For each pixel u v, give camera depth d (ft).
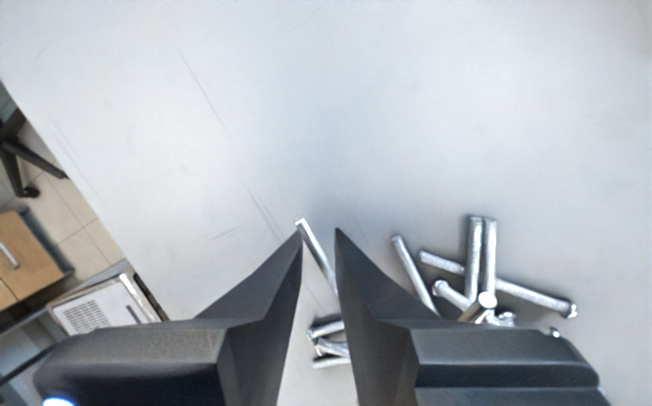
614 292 0.354
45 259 5.261
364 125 0.367
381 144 0.369
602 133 0.308
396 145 0.365
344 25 0.337
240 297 0.256
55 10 0.427
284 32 0.356
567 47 0.293
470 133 0.339
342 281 0.341
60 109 0.483
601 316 0.367
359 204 0.402
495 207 0.358
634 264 0.339
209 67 0.395
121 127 0.463
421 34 0.321
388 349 0.201
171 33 0.393
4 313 6.151
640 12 0.272
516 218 0.356
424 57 0.327
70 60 0.448
